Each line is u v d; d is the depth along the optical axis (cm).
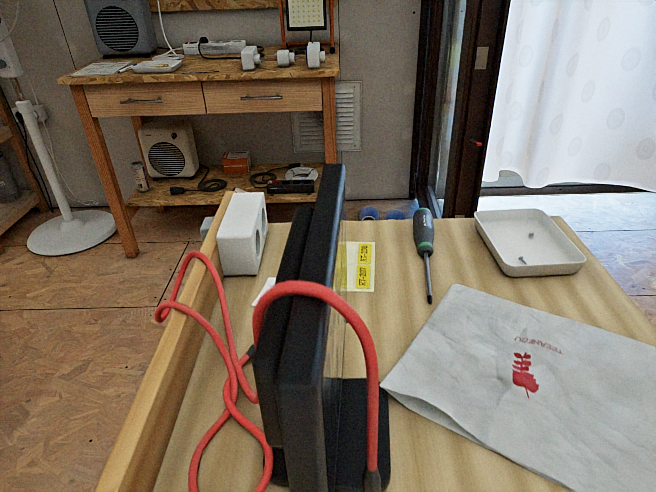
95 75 163.2
